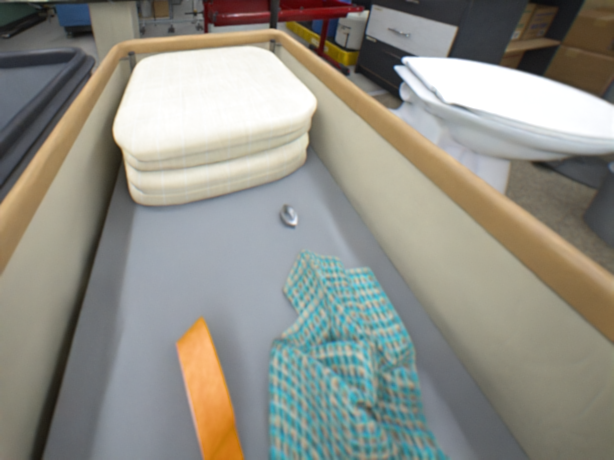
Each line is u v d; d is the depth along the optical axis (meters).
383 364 0.241
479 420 0.209
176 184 0.377
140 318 0.274
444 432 0.204
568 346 0.192
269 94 0.454
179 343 0.226
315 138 0.583
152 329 0.266
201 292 0.298
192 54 0.634
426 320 0.274
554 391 0.200
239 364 0.243
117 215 0.388
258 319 0.275
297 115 0.407
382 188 0.383
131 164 0.370
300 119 0.406
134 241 0.352
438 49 1.165
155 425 0.208
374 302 0.287
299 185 0.444
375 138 0.398
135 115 0.392
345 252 0.341
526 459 0.190
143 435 0.202
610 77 1.424
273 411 0.207
